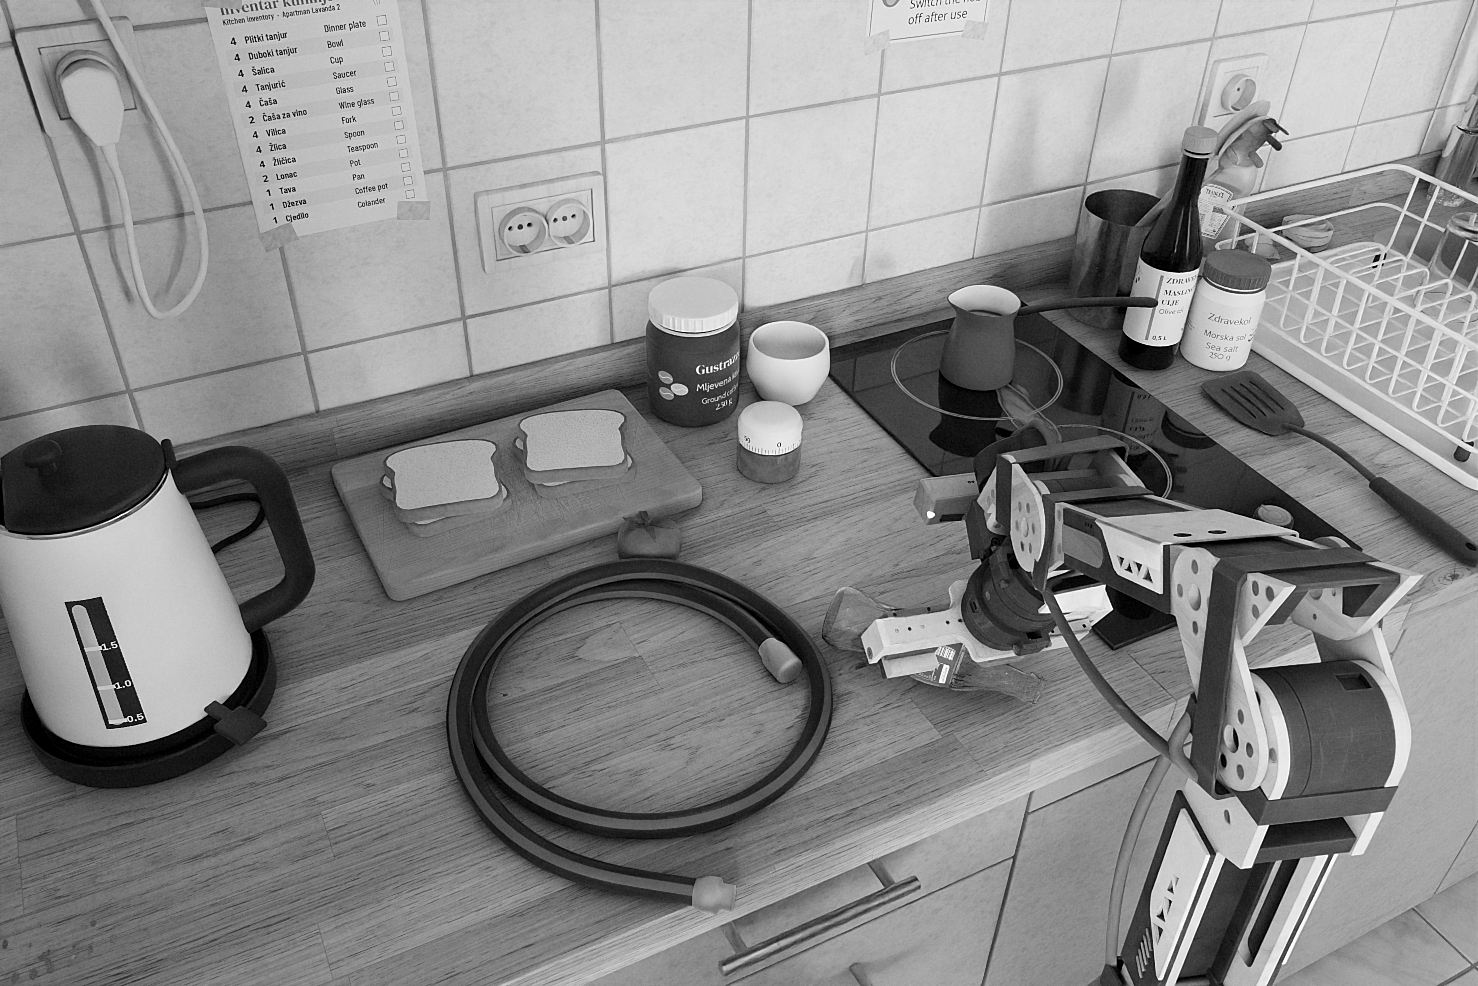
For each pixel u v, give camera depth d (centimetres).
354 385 120.4
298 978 78.7
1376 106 165.9
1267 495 119.3
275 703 97.0
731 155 125.2
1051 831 110.6
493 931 81.6
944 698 98.6
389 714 96.3
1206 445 125.7
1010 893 113.9
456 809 89.3
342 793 90.2
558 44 110.8
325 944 80.6
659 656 101.8
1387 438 128.3
